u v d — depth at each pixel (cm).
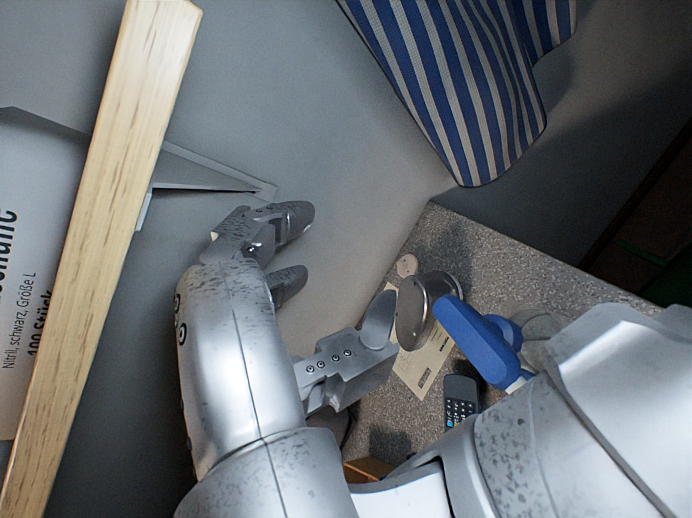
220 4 30.0
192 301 11.3
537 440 6.8
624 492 5.4
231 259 13.9
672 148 91.9
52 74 27.0
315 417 52.0
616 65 62.8
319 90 38.1
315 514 7.6
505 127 44.1
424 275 43.7
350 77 39.1
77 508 51.8
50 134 21.5
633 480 5.2
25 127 20.4
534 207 73.8
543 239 83.5
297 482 8.1
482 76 38.4
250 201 40.7
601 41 57.4
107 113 11.3
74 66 27.4
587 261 102.6
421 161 50.9
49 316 13.6
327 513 7.7
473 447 8.2
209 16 30.0
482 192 62.1
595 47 57.4
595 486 5.7
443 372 45.6
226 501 7.8
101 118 11.3
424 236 54.6
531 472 6.5
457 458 8.1
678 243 91.1
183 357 10.6
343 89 39.4
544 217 78.2
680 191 93.4
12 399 22.3
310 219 20.8
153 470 55.9
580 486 5.8
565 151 68.8
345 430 54.0
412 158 49.8
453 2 33.6
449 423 40.8
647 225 97.3
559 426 6.6
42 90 27.2
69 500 50.2
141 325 41.8
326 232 48.8
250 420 9.5
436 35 33.5
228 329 10.8
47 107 27.8
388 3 30.5
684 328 6.2
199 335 10.4
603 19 55.0
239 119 35.5
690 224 90.0
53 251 19.3
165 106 12.0
